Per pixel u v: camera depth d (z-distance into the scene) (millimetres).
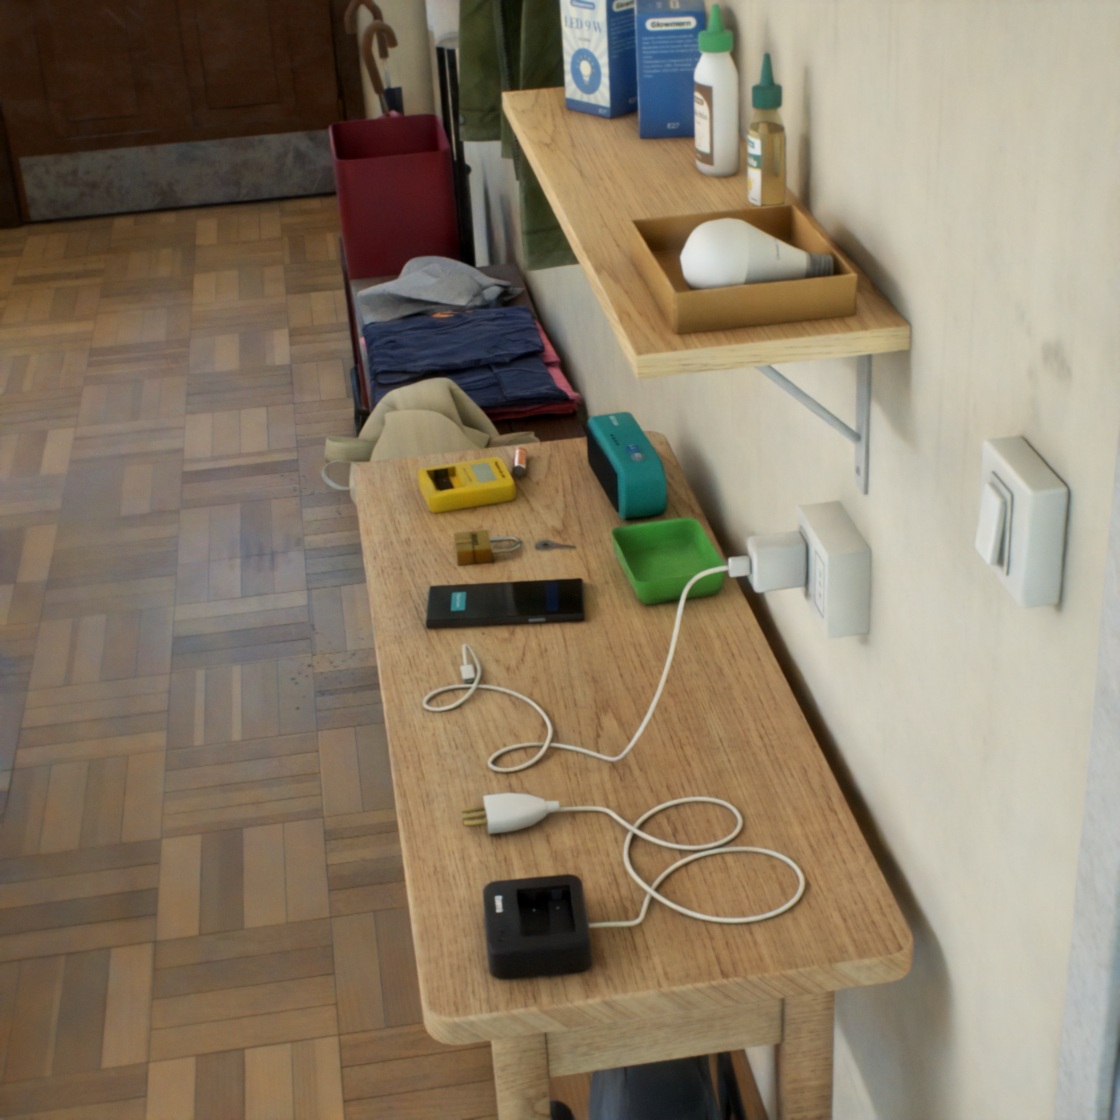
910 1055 1508
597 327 2760
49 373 4474
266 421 4156
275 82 5431
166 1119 2299
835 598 1463
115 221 5497
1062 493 1036
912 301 1274
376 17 4157
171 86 5386
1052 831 1127
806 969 1355
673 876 1456
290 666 3227
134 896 2690
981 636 1214
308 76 5430
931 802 1368
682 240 1430
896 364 1327
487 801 1525
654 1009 1349
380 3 5367
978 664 1227
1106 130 935
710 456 2032
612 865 1473
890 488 1377
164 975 2535
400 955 2545
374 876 2701
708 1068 1898
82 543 3679
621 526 1914
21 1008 2492
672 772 1579
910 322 1284
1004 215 1086
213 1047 2407
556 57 2009
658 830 1509
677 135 1713
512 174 3655
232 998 2487
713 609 1816
